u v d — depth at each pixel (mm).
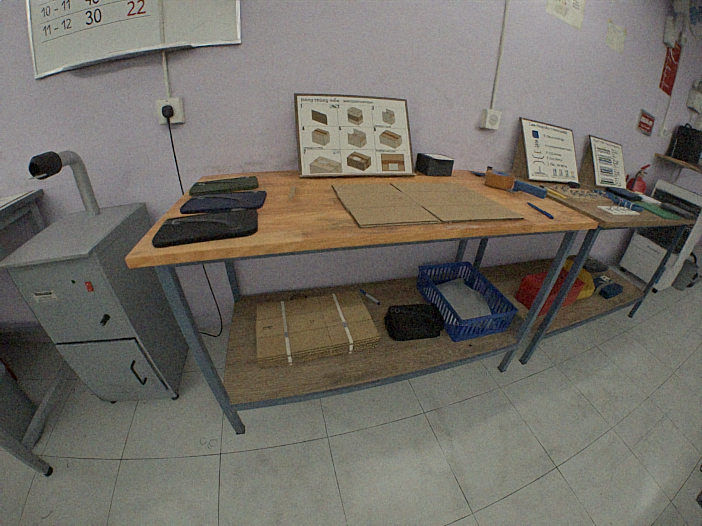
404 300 1283
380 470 813
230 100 839
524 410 993
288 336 962
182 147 874
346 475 795
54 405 815
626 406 942
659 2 862
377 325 1131
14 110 573
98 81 659
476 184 978
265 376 886
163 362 892
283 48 792
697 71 1199
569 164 1220
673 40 972
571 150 1221
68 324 653
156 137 827
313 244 513
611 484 673
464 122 1098
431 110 1037
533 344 1135
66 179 779
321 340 959
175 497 663
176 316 560
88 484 612
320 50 825
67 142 717
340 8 759
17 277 526
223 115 859
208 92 804
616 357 1204
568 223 683
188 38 684
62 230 658
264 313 1064
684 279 1737
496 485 749
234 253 479
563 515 625
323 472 800
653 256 1712
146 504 620
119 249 697
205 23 675
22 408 627
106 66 644
